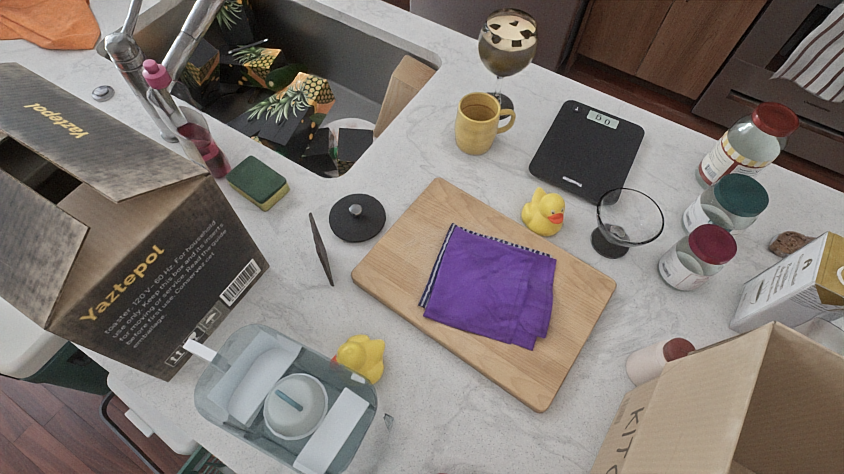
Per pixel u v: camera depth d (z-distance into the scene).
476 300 0.684
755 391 0.479
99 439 1.457
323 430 0.500
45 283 0.441
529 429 0.644
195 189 0.528
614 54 2.145
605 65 2.303
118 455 1.436
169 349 0.626
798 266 0.623
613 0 1.965
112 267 0.478
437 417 0.649
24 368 1.163
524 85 0.977
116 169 0.486
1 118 0.501
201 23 0.811
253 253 0.695
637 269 0.769
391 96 1.053
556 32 2.026
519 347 0.678
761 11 1.728
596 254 0.782
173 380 0.666
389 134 0.902
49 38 0.993
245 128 1.129
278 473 0.611
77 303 0.459
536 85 0.977
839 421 0.438
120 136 0.541
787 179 0.868
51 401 1.510
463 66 1.001
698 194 0.847
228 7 1.173
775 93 1.858
